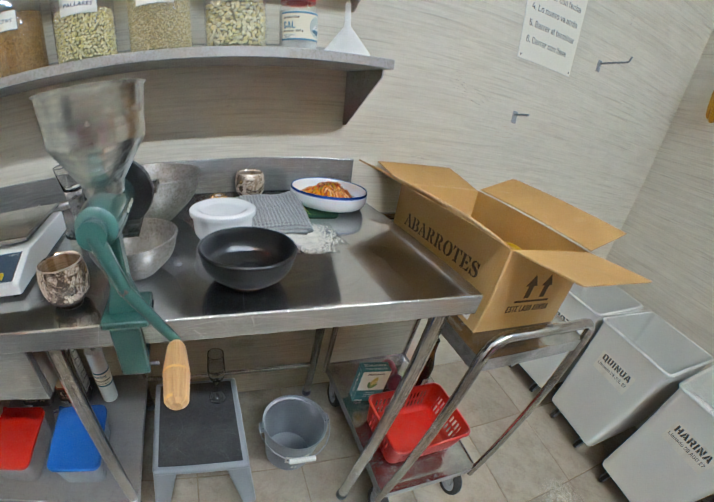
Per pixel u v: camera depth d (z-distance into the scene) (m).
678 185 0.724
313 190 0.776
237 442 0.995
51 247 0.635
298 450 1.005
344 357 1.399
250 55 0.529
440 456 0.957
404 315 0.472
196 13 0.614
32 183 0.822
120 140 0.289
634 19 0.487
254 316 0.448
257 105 0.771
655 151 0.778
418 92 0.744
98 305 0.475
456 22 0.605
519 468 1.006
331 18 0.627
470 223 0.550
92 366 1.072
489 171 0.892
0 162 0.784
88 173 0.310
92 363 1.062
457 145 0.840
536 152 0.838
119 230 0.330
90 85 0.242
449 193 0.783
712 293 0.647
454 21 0.604
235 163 0.851
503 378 1.397
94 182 0.324
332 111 0.785
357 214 0.750
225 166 0.855
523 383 1.352
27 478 0.931
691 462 0.499
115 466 0.749
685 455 0.521
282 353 1.346
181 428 1.045
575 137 0.786
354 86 0.698
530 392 1.299
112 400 1.190
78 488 0.915
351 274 0.519
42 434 1.072
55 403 1.187
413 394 1.087
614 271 0.375
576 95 0.689
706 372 0.569
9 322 0.452
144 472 1.170
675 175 0.727
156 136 0.803
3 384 0.511
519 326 0.585
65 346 0.453
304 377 1.456
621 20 0.500
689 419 0.521
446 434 1.005
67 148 0.278
